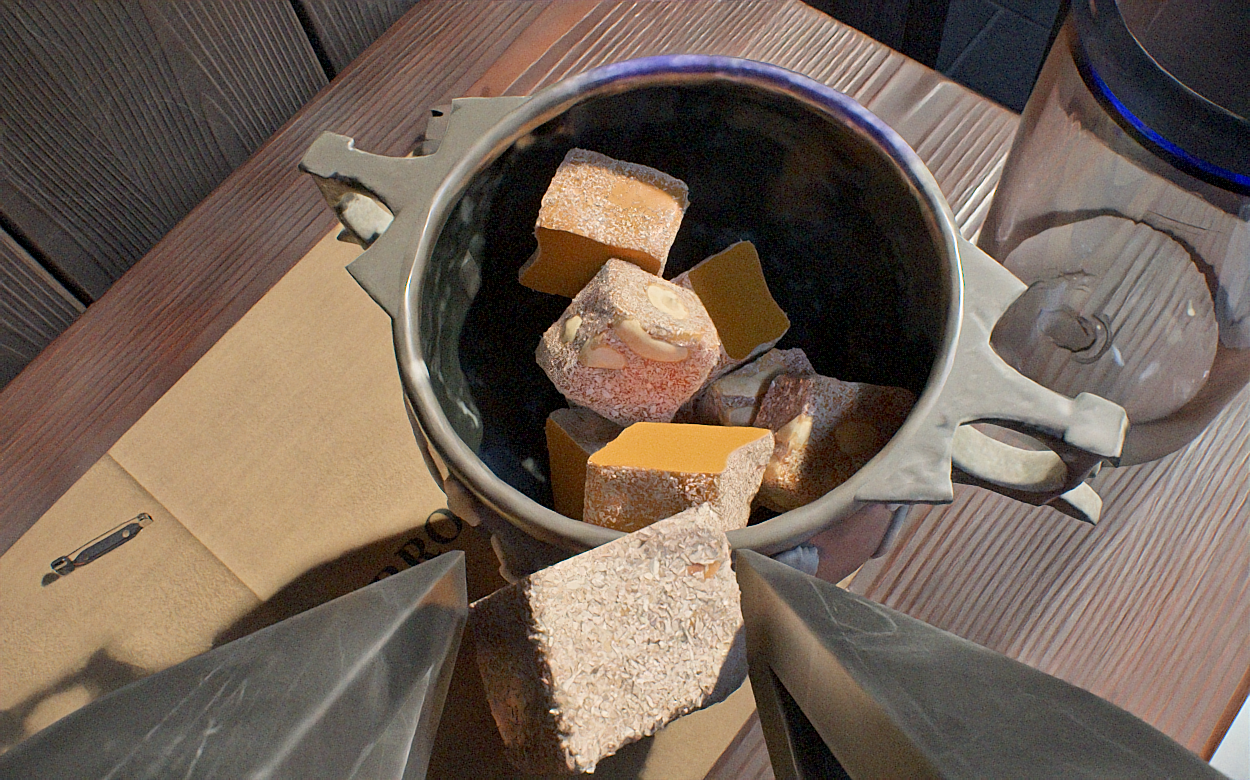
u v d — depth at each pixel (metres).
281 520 0.337
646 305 0.222
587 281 0.241
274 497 0.340
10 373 0.381
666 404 0.229
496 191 0.234
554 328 0.238
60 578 0.335
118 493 0.346
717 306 0.243
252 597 0.327
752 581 0.134
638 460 0.209
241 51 0.384
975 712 0.087
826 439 0.218
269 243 0.388
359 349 0.360
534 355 0.272
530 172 0.238
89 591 0.333
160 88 0.365
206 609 0.327
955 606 0.312
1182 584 0.308
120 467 0.350
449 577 0.133
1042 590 0.311
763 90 0.223
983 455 0.209
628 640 0.121
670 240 0.231
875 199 0.230
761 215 0.263
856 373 0.263
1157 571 0.310
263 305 0.371
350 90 0.414
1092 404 0.183
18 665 0.324
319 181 0.223
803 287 0.269
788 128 0.232
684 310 0.229
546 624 0.117
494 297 0.256
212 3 0.363
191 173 0.398
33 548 0.340
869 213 0.237
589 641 0.119
